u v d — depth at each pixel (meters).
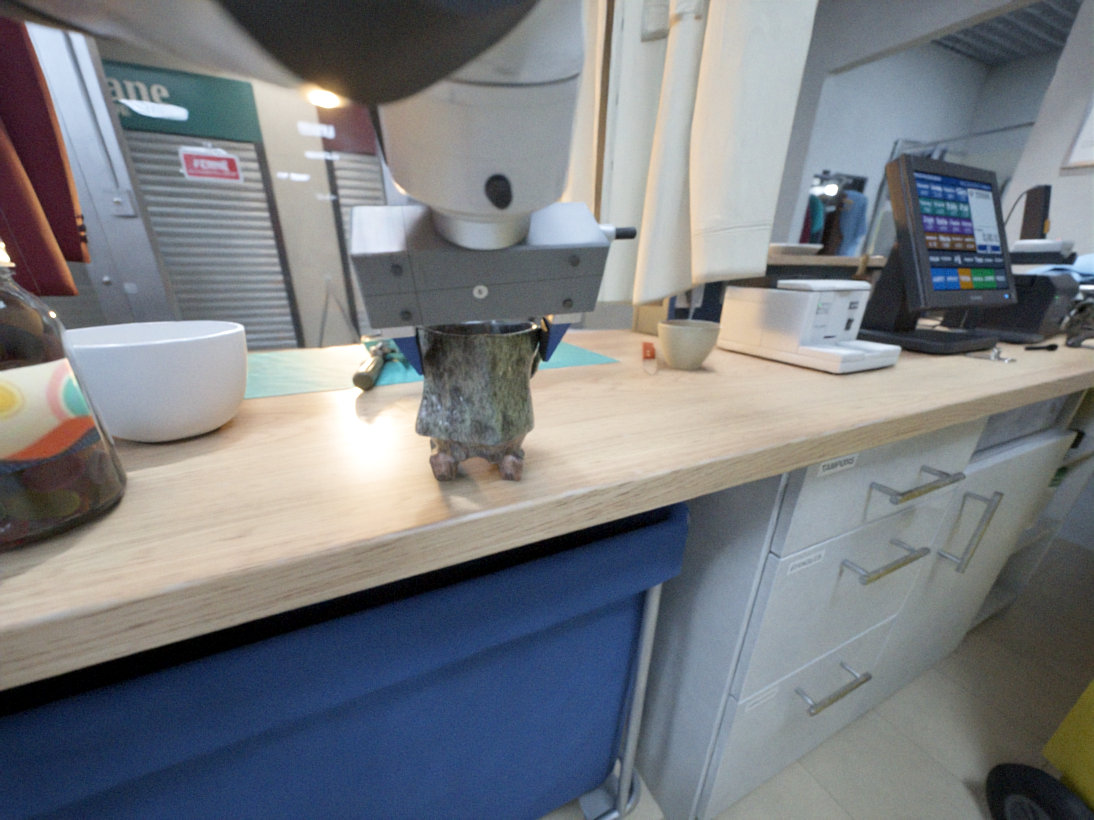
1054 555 1.712
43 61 1.585
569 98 0.166
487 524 0.293
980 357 0.796
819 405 0.521
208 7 0.074
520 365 0.304
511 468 0.326
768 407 0.511
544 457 0.372
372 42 0.084
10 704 0.422
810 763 0.985
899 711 1.103
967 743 1.031
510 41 0.139
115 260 1.859
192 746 0.345
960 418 0.564
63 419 0.248
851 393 0.572
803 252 1.067
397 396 0.536
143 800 0.380
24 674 0.206
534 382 0.606
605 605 0.560
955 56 3.567
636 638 0.628
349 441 0.400
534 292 0.244
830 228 3.061
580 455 0.377
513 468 0.325
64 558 0.240
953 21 1.890
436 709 0.498
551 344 0.302
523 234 0.220
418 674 0.421
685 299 1.044
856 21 2.210
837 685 0.830
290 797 0.454
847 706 0.911
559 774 0.699
